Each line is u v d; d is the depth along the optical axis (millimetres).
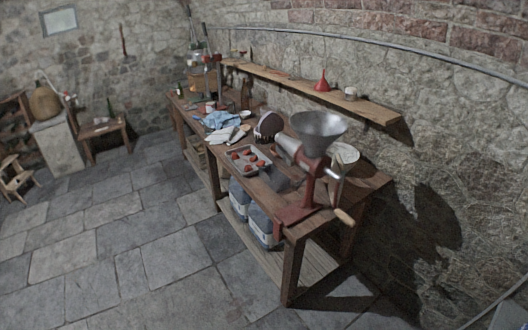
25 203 2071
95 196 2269
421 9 733
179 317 1308
